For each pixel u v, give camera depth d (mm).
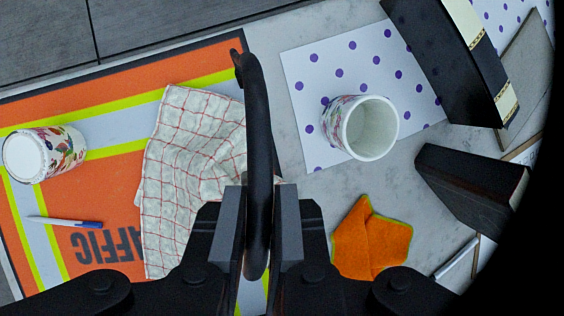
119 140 512
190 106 473
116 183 503
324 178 434
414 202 386
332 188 428
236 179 436
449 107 373
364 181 417
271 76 476
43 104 550
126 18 1331
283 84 470
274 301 65
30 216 528
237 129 426
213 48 499
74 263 498
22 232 527
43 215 523
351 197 418
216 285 59
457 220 353
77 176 519
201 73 498
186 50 508
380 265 365
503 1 379
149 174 484
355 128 425
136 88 517
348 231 393
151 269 463
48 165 410
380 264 365
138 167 499
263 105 105
